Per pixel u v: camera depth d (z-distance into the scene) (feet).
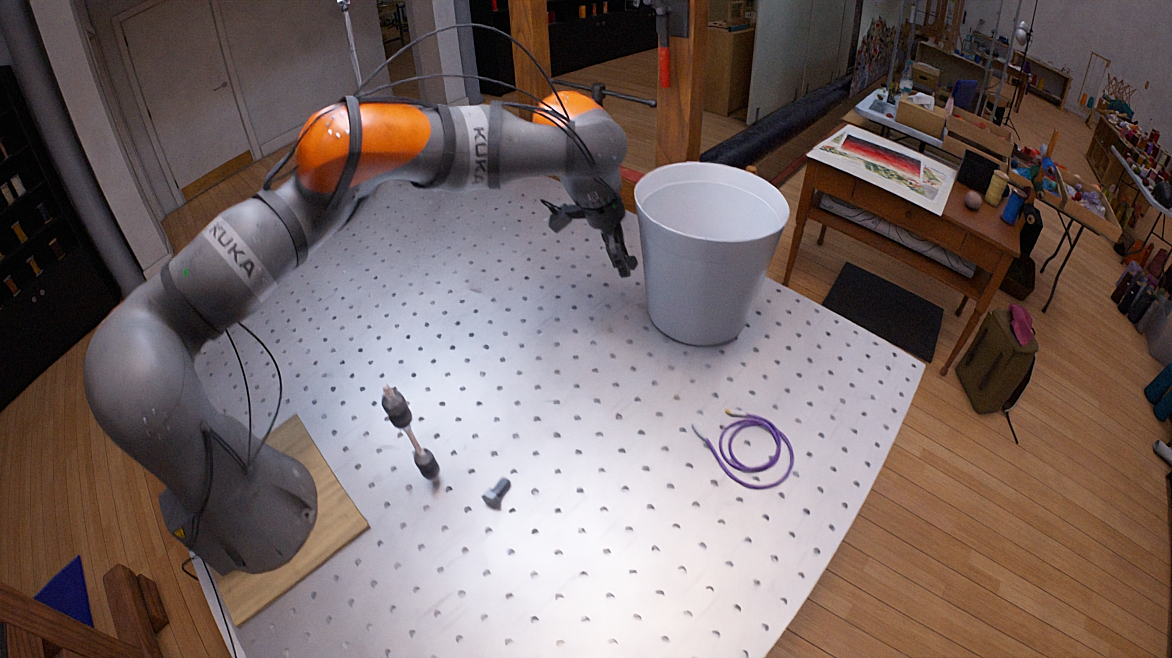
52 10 4.085
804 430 2.719
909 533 4.768
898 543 4.703
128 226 7.876
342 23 13.604
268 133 13.623
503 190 4.798
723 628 1.949
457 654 1.878
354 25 13.998
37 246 6.411
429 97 14.451
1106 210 5.717
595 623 2.004
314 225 2.015
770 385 2.973
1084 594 3.520
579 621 2.013
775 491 2.454
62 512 4.489
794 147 12.158
